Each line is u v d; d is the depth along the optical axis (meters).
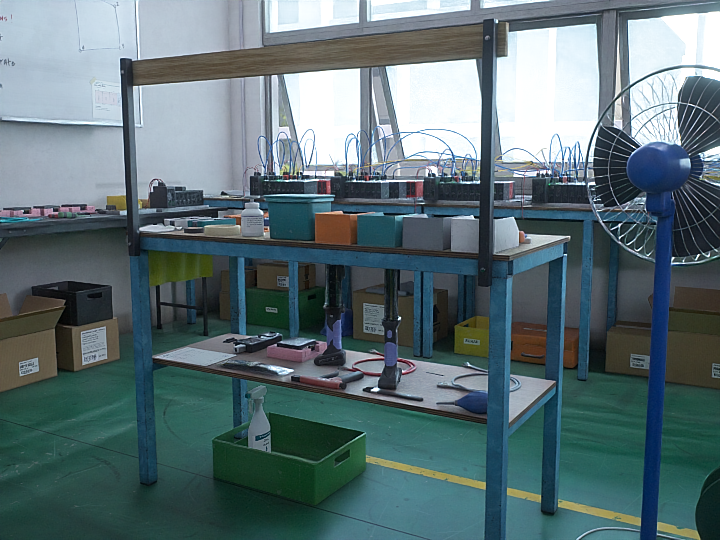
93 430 2.799
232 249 2.019
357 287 4.739
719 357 3.273
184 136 4.731
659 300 1.545
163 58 2.056
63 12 3.891
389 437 2.721
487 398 1.763
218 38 4.940
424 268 1.727
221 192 4.794
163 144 4.580
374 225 1.786
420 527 2.046
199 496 2.240
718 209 1.501
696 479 2.353
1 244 3.203
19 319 3.247
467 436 2.729
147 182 4.488
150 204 3.979
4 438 2.719
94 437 2.727
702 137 1.497
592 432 2.767
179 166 4.711
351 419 2.914
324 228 1.861
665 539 1.977
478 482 2.333
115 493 2.262
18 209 3.559
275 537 1.992
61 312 3.443
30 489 2.291
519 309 4.202
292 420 2.562
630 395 3.209
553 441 2.089
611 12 3.809
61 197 3.972
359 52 1.740
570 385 3.356
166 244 2.144
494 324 1.654
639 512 2.131
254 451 2.272
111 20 4.161
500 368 1.660
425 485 2.313
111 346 3.775
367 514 2.122
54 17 3.847
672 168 1.428
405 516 2.110
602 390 3.280
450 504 2.184
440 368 2.180
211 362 2.243
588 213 3.318
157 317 4.519
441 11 5.785
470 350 3.885
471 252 1.667
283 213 1.951
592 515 2.113
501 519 1.707
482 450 2.595
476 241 1.657
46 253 3.916
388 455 2.553
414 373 2.128
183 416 2.953
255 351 2.374
